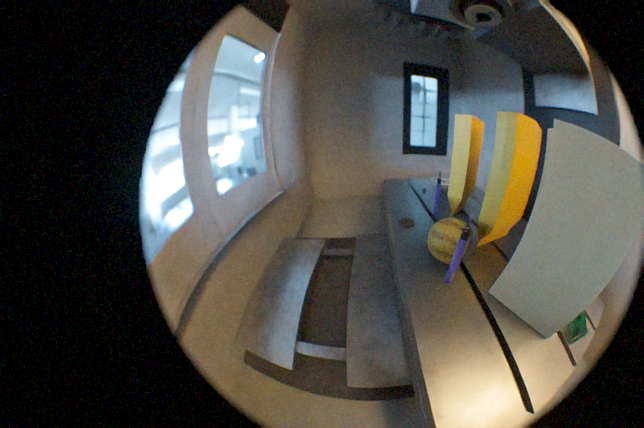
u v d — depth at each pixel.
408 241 0.338
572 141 0.063
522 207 0.271
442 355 0.119
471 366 0.095
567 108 0.207
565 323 0.058
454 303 0.192
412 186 0.696
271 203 0.671
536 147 0.197
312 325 0.362
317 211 1.194
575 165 0.067
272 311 0.322
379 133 1.171
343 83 0.916
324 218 1.126
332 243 0.784
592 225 0.053
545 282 0.109
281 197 0.780
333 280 0.563
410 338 0.184
